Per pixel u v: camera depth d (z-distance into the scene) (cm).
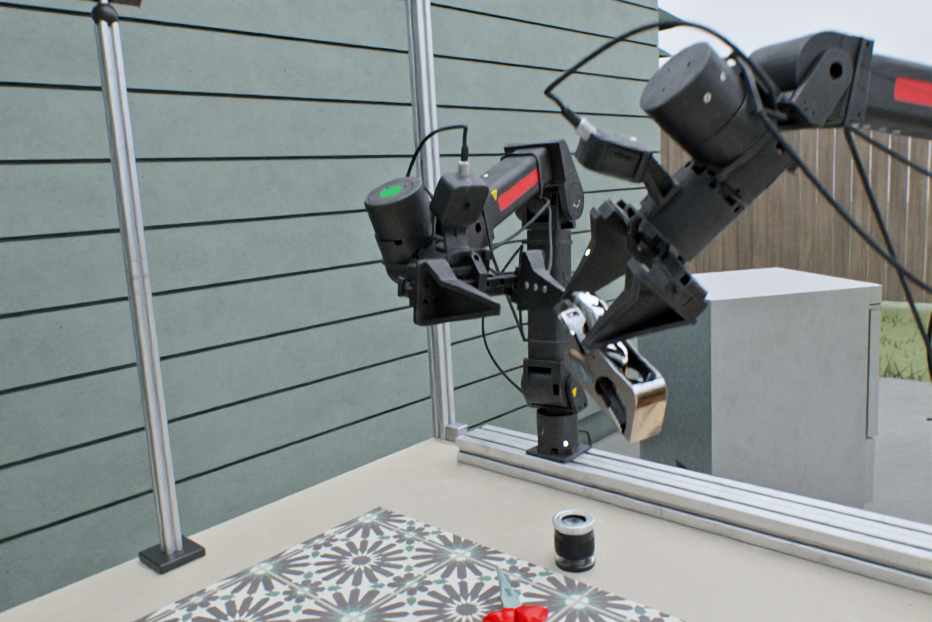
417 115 123.3
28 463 171.6
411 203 73.6
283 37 214.3
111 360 183.7
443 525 97.7
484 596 80.2
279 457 220.8
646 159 52.9
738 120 51.2
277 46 211.5
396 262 76.7
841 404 248.8
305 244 222.6
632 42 348.6
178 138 192.4
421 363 260.7
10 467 169.2
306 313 224.5
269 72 210.2
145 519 192.5
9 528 169.6
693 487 95.4
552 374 103.7
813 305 241.8
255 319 212.0
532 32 293.0
